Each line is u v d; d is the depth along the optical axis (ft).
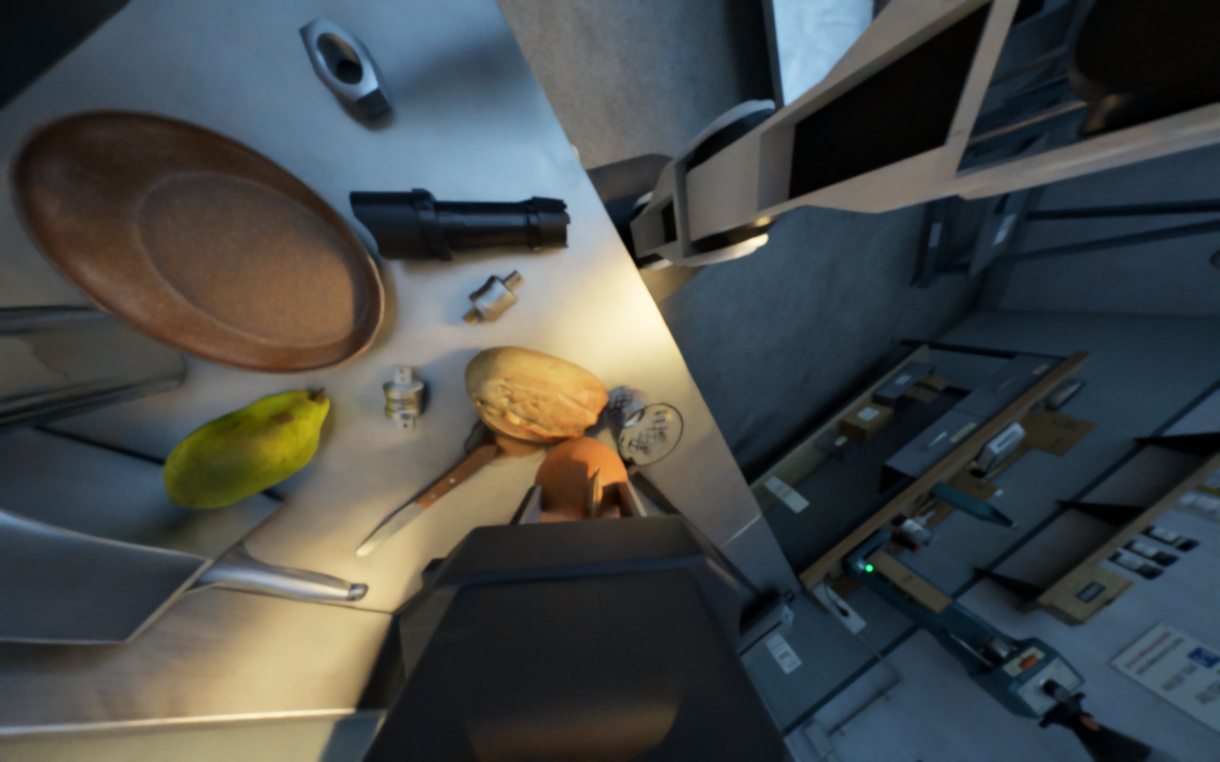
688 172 1.247
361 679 0.884
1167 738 2.797
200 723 0.632
